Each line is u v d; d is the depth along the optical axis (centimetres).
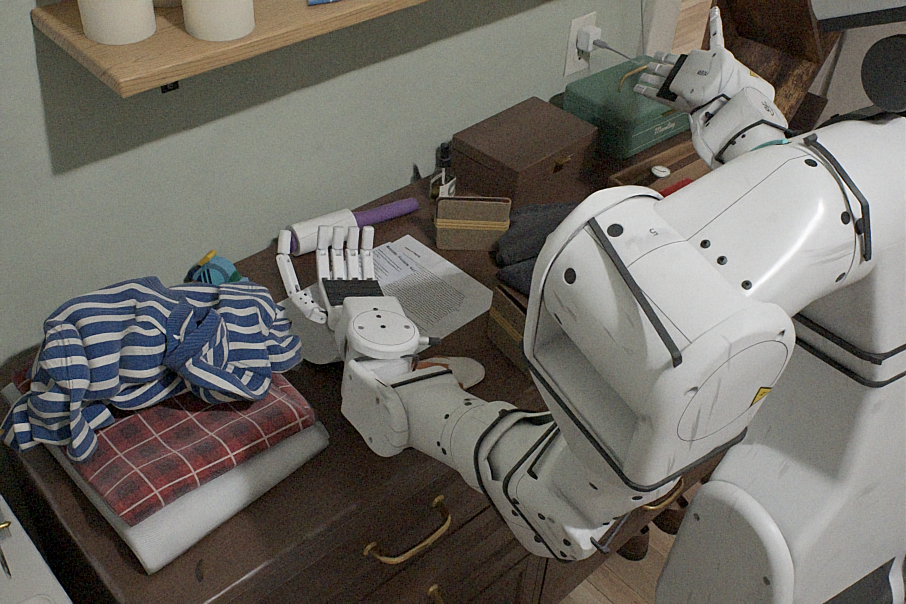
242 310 113.7
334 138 148.2
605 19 181.4
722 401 55.4
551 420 92.0
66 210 122.1
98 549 103.9
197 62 99.5
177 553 103.0
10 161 113.4
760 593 77.2
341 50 140.1
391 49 146.9
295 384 124.4
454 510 132.5
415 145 162.2
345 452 116.1
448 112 163.7
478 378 126.5
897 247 58.9
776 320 53.0
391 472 114.2
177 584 101.1
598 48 184.6
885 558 84.8
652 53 195.7
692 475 204.2
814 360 71.3
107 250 129.6
